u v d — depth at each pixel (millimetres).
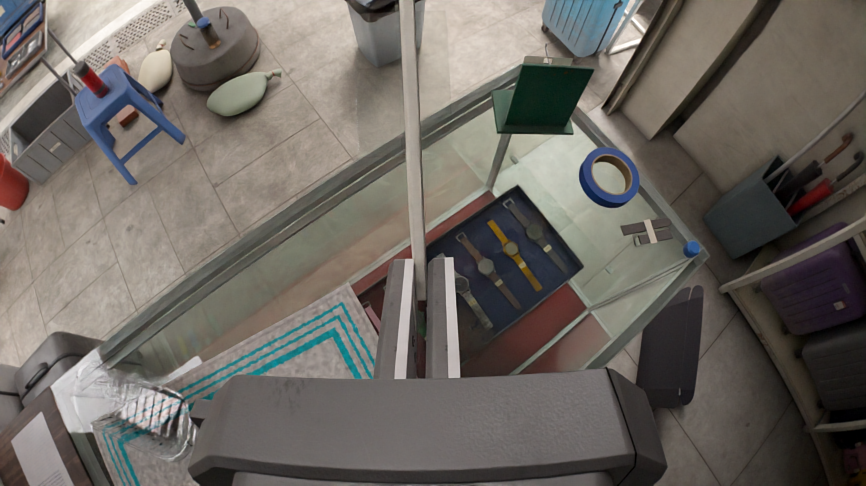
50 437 568
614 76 2000
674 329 1347
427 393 89
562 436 78
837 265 1013
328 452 79
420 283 149
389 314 126
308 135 1884
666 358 1344
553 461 74
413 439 81
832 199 1147
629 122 1905
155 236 1734
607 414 80
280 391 91
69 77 1748
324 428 83
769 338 1450
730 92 1424
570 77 617
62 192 1825
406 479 75
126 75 1646
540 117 727
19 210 1799
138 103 1562
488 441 79
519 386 88
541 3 2175
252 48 1972
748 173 1565
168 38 2149
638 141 1870
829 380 1193
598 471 73
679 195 1778
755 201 1386
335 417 85
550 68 600
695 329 1229
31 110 1738
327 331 643
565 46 2062
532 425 81
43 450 557
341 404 88
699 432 1433
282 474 77
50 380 991
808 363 1315
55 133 1705
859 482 994
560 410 83
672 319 1378
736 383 1489
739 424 1428
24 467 537
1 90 1206
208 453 79
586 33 1786
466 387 89
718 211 1611
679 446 1420
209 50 1827
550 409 83
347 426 84
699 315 1230
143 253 1708
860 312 958
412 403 87
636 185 696
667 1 1269
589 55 2044
